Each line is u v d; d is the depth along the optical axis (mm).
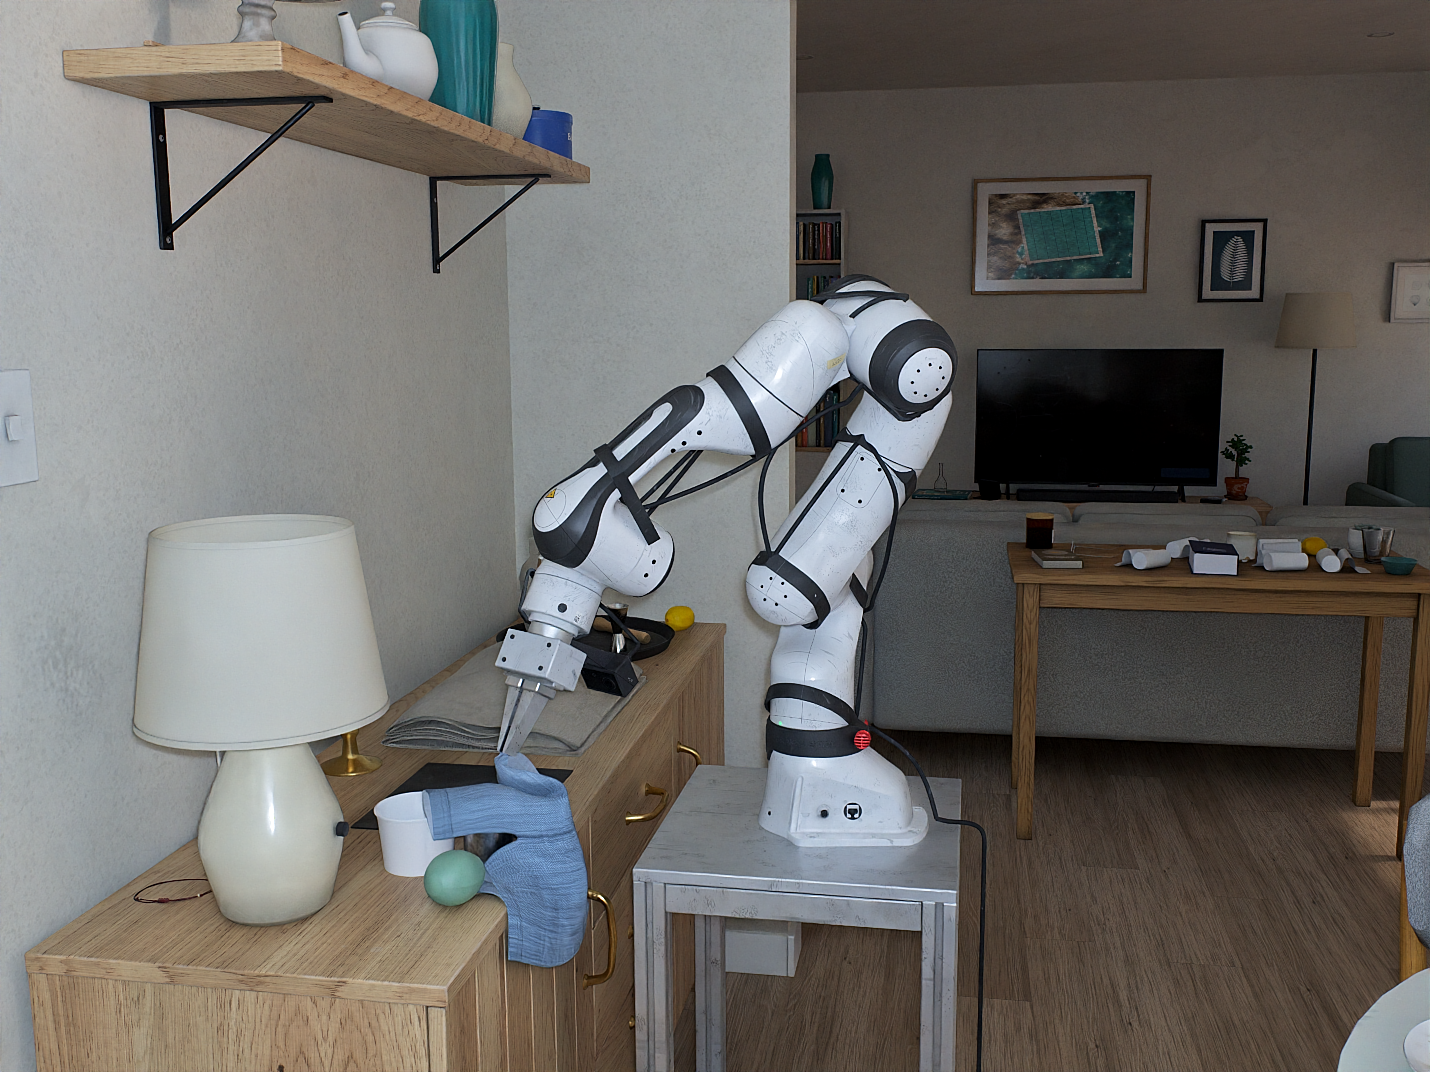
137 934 1423
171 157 1644
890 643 4281
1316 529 4079
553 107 2796
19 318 1384
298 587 1353
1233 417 7136
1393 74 6751
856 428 1649
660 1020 1671
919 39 5886
